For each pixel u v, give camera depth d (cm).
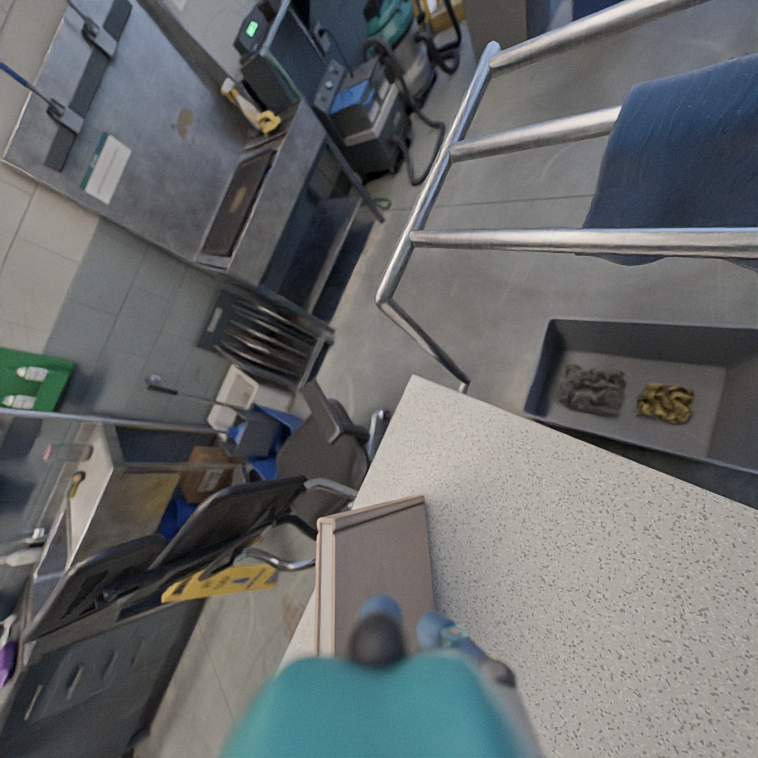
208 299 181.3
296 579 162.9
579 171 128.2
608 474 31.4
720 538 25.9
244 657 170.7
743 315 88.0
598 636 28.8
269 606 169.5
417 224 29.7
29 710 134.0
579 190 126.1
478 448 40.1
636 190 23.3
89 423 156.9
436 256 163.2
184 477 188.5
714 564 25.7
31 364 133.3
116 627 156.6
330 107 176.2
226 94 141.3
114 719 176.3
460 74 190.2
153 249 152.7
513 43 156.4
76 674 148.7
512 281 133.4
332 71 173.3
